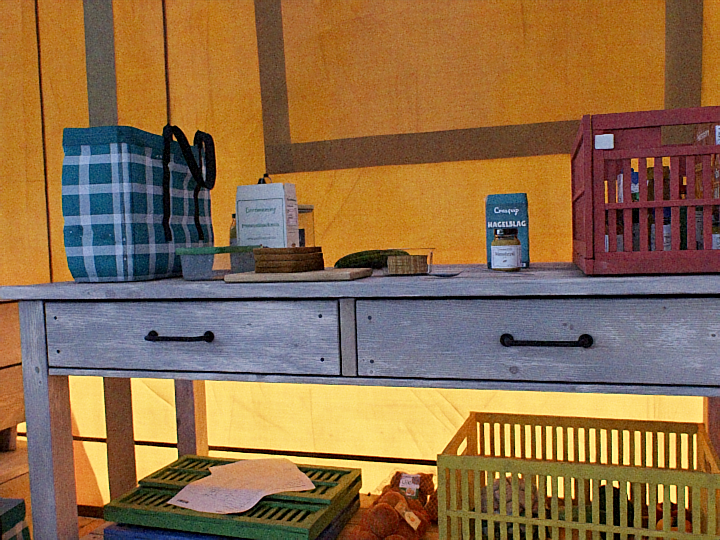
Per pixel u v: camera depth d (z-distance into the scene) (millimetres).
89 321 1465
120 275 1537
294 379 1329
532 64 1842
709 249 1119
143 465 2318
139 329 1428
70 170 1542
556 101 1826
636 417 1830
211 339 1373
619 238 1193
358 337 1281
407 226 1986
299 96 2054
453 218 1945
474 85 1896
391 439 2042
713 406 1642
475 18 1882
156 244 1586
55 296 1464
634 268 1137
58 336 1493
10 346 2085
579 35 1802
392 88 1964
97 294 1431
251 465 1851
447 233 1951
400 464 2038
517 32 1851
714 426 1643
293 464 1843
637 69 1768
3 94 2406
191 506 1624
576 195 1416
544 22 1826
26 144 2389
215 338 1374
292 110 2064
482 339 1212
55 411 1531
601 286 1126
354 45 1990
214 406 2215
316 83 2033
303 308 1312
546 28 1825
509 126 1872
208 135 1760
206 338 1363
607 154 1143
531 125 1850
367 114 1988
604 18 1783
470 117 1903
